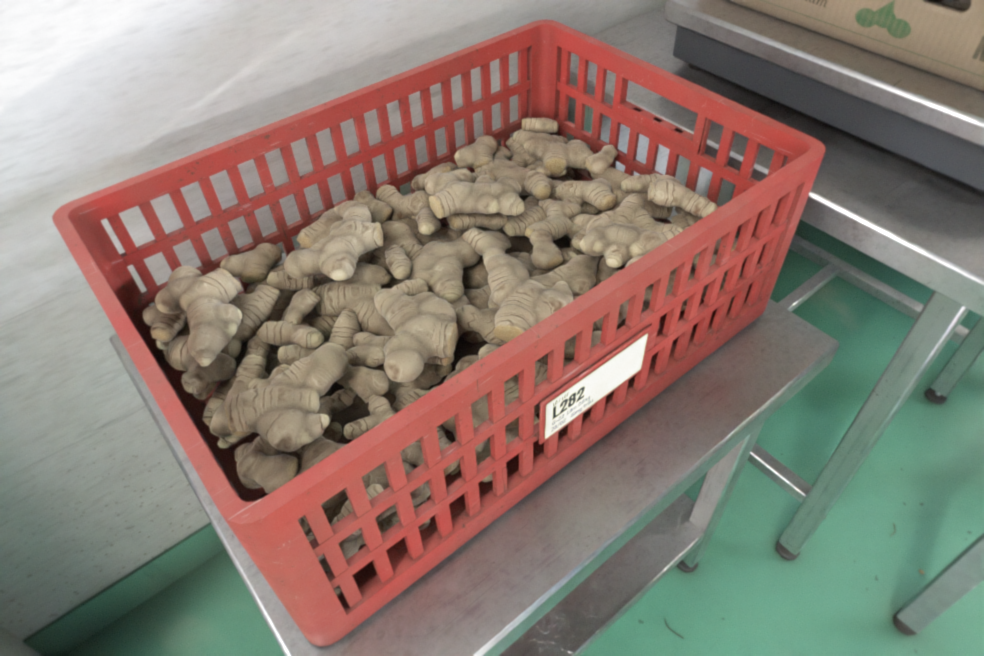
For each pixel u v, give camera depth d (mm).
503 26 980
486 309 652
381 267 711
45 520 953
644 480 643
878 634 1104
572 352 620
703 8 897
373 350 628
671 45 1028
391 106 934
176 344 652
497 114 1072
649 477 645
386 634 554
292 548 426
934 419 1385
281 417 533
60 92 671
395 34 875
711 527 1060
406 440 440
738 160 821
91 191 743
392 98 755
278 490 401
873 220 728
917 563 1182
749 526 1239
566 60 845
